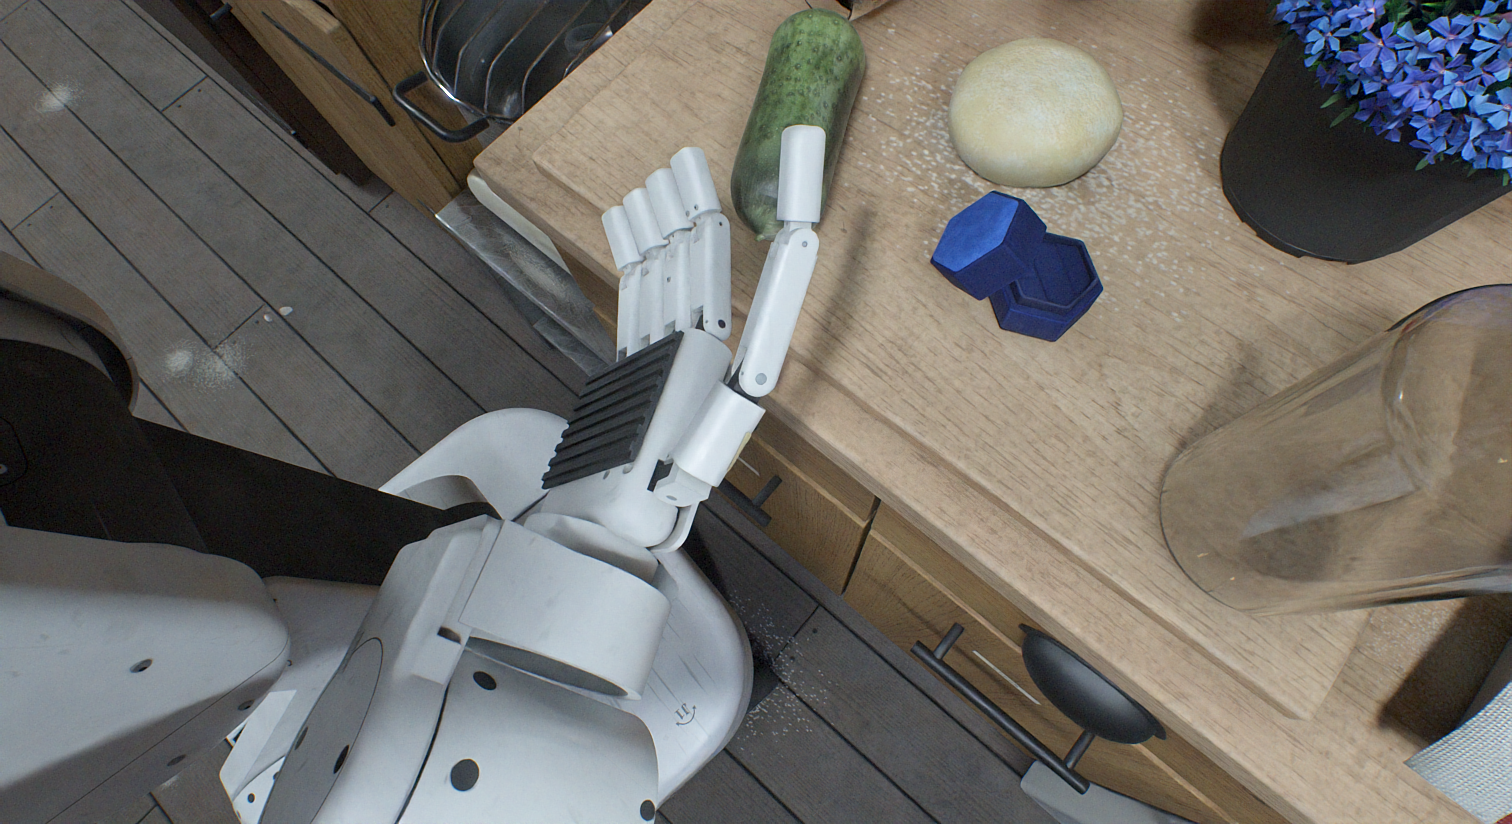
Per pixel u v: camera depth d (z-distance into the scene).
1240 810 0.471
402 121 0.917
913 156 0.442
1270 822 0.444
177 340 1.473
